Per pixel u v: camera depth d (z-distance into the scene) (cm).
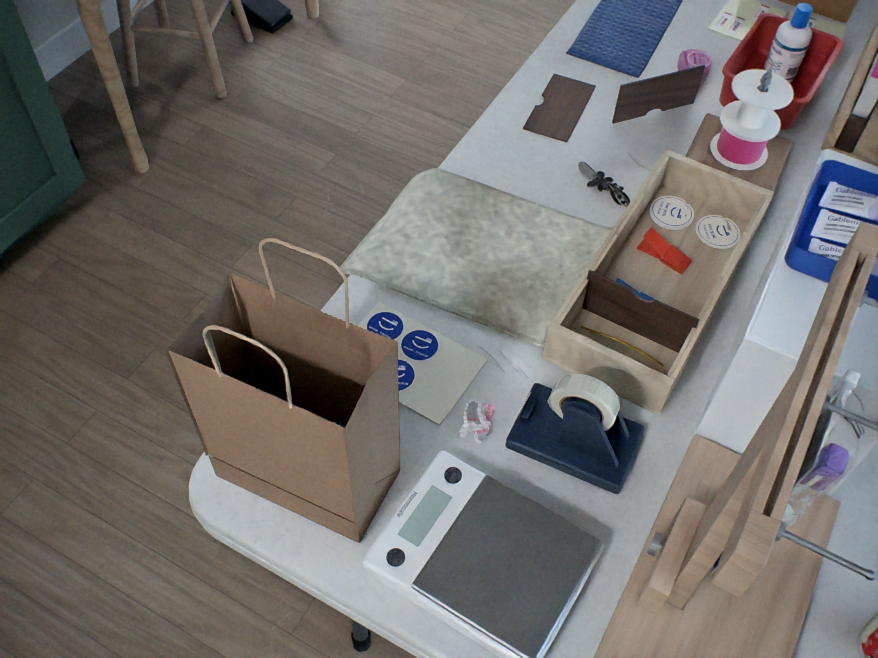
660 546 74.7
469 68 236.0
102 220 200.4
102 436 168.0
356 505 73.3
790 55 114.3
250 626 147.8
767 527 45.1
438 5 252.3
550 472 83.8
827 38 116.4
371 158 214.7
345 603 76.3
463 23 247.6
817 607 76.8
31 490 161.1
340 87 230.0
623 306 91.0
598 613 76.0
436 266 97.8
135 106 223.4
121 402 172.5
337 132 219.8
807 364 51.2
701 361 91.8
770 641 73.0
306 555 78.3
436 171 106.6
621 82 118.1
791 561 77.1
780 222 103.8
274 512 80.6
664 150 110.5
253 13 240.5
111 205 203.2
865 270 55.5
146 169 209.5
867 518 81.9
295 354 75.7
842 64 121.7
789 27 112.9
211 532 82.1
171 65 233.3
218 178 209.3
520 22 248.6
